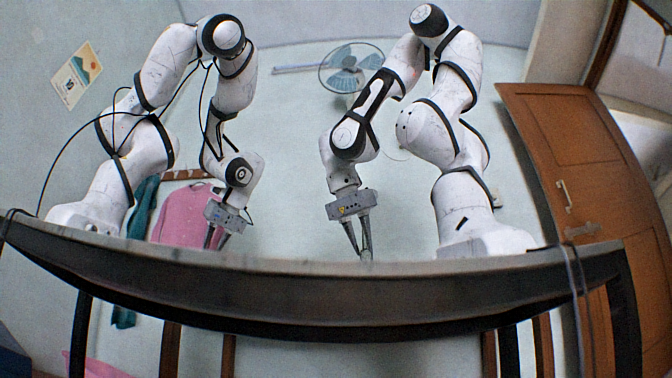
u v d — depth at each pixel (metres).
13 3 0.333
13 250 0.576
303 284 0.238
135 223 1.319
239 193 0.859
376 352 1.035
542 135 1.354
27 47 0.561
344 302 0.231
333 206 0.834
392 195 1.445
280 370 1.013
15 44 0.467
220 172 0.780
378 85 0.704
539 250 0.270
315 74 2.100
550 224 1.246
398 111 1.786
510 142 1.579
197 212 1.403
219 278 0.234
